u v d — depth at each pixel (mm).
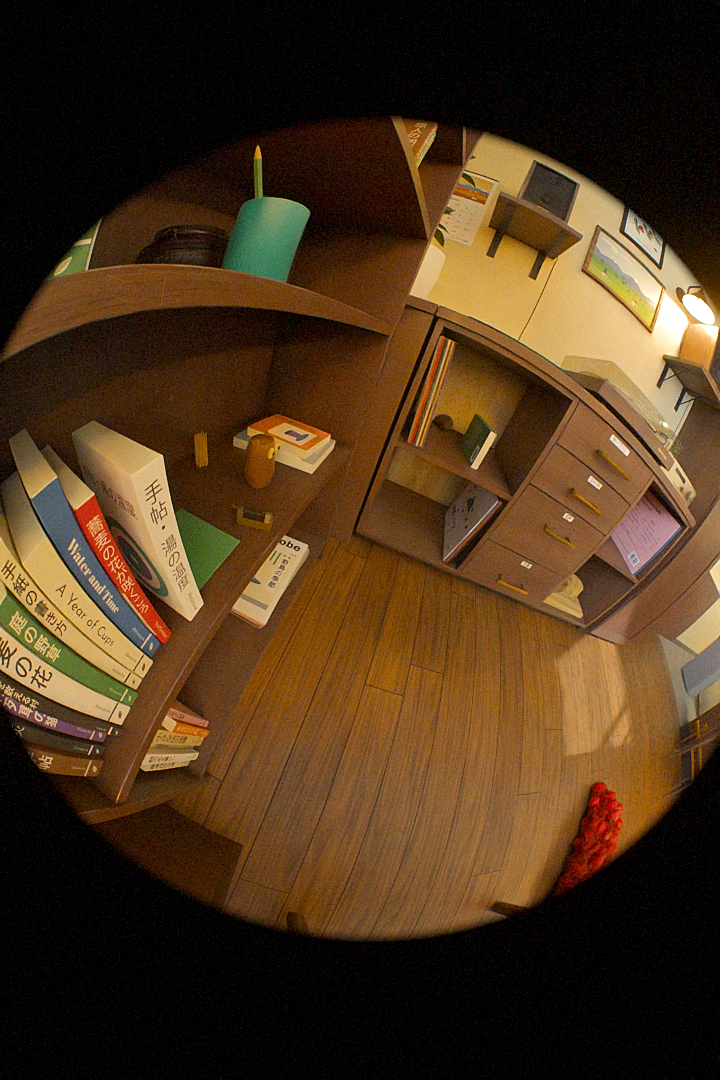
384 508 1071
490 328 448
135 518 134
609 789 362
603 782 401
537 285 546
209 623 237
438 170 144
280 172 89
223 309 296
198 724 317
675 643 1319
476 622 911
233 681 456
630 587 744
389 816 371
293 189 141
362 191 149
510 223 354
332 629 735
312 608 764
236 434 515
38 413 90
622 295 380
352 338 461
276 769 406
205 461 397
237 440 470
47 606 59
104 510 153
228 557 304
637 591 735
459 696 676
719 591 786
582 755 523
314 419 601
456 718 619
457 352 819
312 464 474
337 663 664
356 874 218
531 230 335
